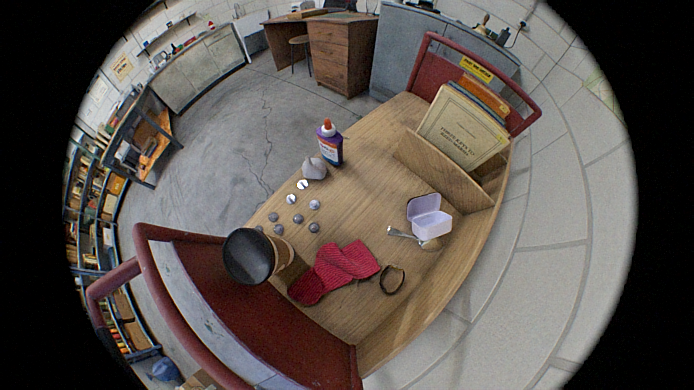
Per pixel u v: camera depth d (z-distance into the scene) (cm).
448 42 23.5
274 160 106.8
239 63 141.2
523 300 15.3
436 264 32.4
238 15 80.1
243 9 75.7
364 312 30.8
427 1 30.6
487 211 27.6
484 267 33.9
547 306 9.1
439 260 32.6
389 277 33.2
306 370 13.8
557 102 19.7
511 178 45.5
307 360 16.2
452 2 27.9
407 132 30.3
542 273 14.7
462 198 32.8
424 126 30.8
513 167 47.3
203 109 128.6
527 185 33.7
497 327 16.3
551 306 8.2
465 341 20.1
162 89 72.0
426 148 30.1
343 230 35.8
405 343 18.9
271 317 21.2
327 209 37.0
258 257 20.3
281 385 58.9
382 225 36.3
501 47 27.9
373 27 65.3
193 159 107.9
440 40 24.4
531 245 22.0
